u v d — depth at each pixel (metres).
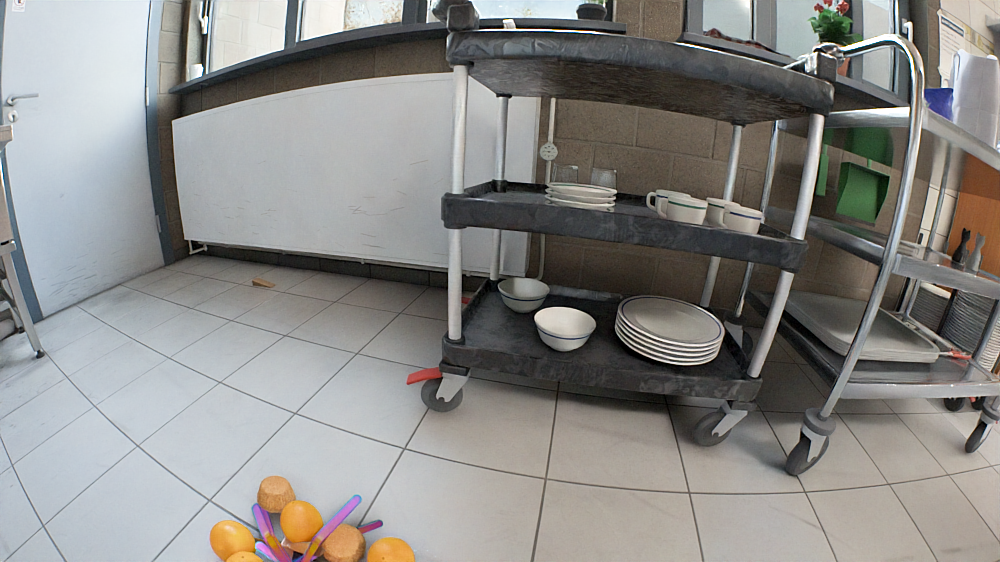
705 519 0.535
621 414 0.841
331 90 1.167
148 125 1.338
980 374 0.454
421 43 1.208
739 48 0.878
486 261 1.286
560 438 0.763
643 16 1.017
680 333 0.763
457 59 0.536
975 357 0.570
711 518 0.535
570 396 0.908
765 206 0.867
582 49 0.485
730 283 1.291
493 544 0.511
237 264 1.731
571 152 1.258
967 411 0.629
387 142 1.202
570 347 0.758
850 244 0.525
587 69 0.542
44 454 0.389
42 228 0.851
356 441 0.707
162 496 0.450
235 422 0.689
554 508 0.585
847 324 0.702
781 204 1.132
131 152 1.281
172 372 0.804
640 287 1.383
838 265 1.141
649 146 1.187
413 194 1.253
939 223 0.914
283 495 0.500
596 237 0.593
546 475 0.663
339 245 1.395
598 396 0.912
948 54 0.632
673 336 0.748
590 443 0.748
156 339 0.944
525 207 0.599
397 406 0.831
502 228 0.626
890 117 0.382
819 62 0.395
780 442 0.702
